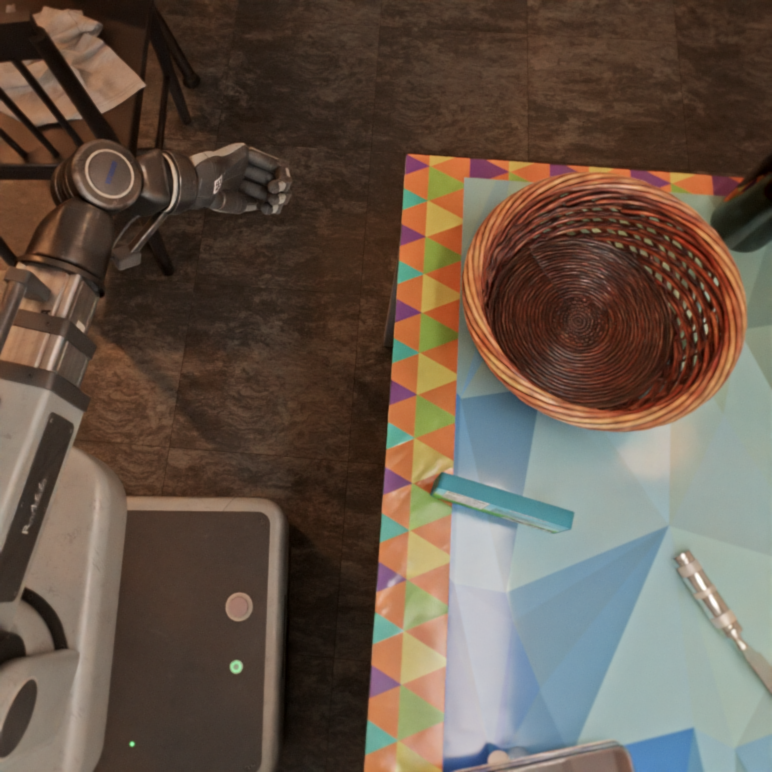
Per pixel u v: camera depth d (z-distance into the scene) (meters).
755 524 0.880
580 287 0.967
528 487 0.900
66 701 0.682
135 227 1.893
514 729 0.813
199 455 1.693
